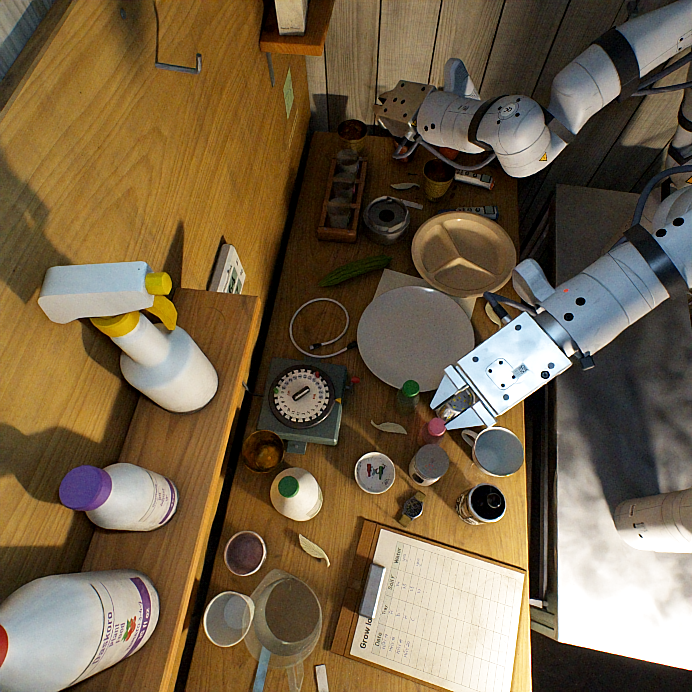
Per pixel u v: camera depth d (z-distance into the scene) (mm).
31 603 296
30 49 323
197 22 546
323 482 912
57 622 295
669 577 815
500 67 1134
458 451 934
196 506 461
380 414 969
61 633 294
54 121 340
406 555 851
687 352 995
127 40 416
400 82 749
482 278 1098
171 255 550
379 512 887
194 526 454
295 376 942
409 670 777
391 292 1066
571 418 938
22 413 343
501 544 860
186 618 751
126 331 355
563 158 1355
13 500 344
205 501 463
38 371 354
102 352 434
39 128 327
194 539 449
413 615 810
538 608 903
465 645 791
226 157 688
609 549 836
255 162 831
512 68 1133
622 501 870
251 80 758
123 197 438
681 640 776
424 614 811
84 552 443
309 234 1169
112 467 384
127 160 438
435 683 769
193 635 851
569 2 989
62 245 364
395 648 790
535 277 431
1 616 282
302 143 1211
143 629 387
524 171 606
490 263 1118
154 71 466
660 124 1215
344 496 901
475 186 1227
